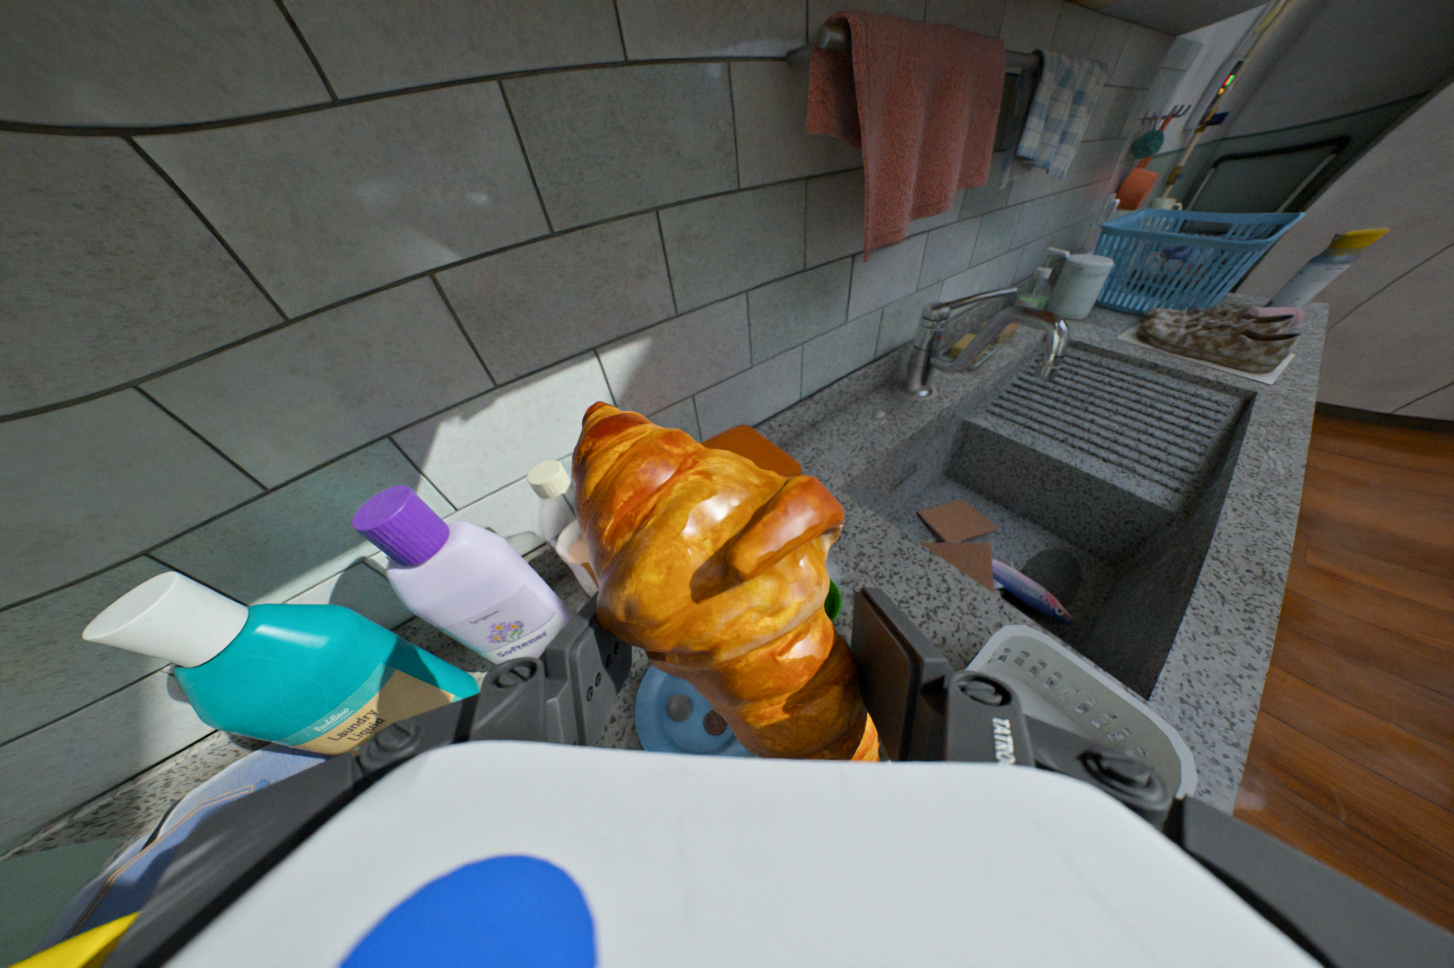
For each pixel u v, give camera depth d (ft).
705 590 0.254
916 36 0.858
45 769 0.791
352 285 0.718
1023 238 2.446
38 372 0.515
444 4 0.566
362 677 0.812
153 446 0.636
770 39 0.902
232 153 0.521
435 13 0.567
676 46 0.803
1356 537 3.543
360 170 0.630
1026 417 2.161
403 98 0.609
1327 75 4.526
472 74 0.644
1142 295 2.428
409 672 0.933
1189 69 2.833
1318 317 2.165
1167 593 1.212
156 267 0.532
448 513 1.125
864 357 2.033
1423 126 3.720
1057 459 1.921
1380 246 4.073
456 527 0.901
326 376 0.771
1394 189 3.903
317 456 0.837
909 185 1.106
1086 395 2.119
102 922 0.726
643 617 0.254
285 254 0.628
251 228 0.580
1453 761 2.332
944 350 2.480
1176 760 0.652
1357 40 4.362
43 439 0.549
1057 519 2.059
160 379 0.599
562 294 0.987
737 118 0.981
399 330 0.813
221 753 1.005
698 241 1.127
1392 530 3.540
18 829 0.832
